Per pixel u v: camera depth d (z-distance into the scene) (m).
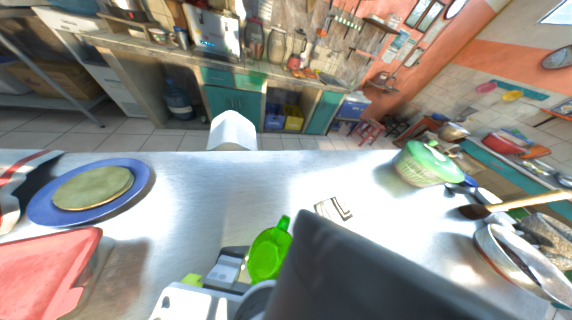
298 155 0.589
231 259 0.121
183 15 1.156
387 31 1.694
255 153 0.531
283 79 1.368
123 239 0.274
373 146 2.563
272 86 1.976
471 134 2.150
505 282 0.430
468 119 2.175
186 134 1.574
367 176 0.613
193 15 1.015
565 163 1.512
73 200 0.282
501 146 1.569
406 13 1.642
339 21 1.399
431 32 1.894
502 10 1.857
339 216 0.420
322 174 0.548
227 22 1.068
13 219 0.252
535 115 1.666
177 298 0.086
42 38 1.157
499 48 1.897
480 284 0.404
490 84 1.962
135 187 0.332
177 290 0.087
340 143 2.327
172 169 0.401
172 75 1.584
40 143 1.107
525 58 1.721
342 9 1.471
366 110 2.891
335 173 0.572
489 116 1.986
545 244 0.520
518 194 1.781
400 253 0.405
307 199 0.450
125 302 0.225
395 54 2.029
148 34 1.024
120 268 0.248
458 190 0.668
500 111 1.898
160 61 1.458
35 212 0.259
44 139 1.136
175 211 0.330
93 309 0.213
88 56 1.128
